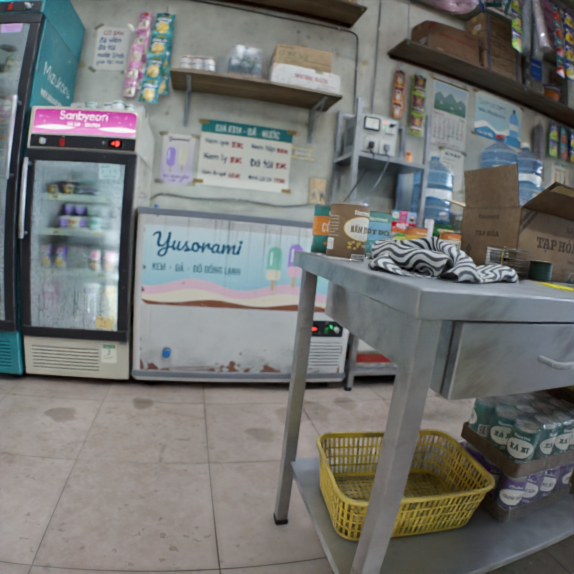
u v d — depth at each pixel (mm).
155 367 1674
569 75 2028
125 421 1386
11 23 1243
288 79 1893
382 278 457
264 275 1721
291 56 1909
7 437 1120
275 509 955
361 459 862
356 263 644
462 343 415
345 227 681
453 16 2331
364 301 667
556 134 2635
